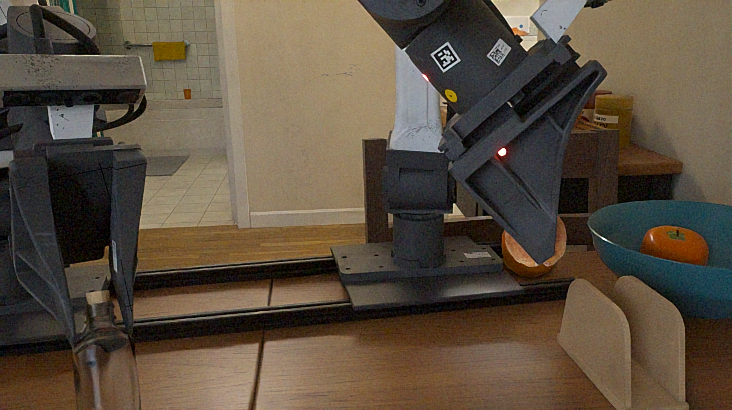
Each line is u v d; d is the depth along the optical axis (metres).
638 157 1.274
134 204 0.448
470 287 0.733
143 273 0.811
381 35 3.274
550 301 0.755
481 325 0.699
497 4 6.017
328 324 0.709
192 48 5.905
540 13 0.383
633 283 0.598
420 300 0.704
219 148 5.430
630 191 1.264
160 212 3.813
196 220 3.643
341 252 0.852
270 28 3.222
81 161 0.431
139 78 0.431
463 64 0.381
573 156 1.014
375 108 3.375
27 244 0.444
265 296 0.785
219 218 3.672
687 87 1.233
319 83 3.316
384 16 0.318
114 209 0.446
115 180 0.440
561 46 0.362
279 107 3.334
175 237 3.359
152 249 3.187
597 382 0.575
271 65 3.272
